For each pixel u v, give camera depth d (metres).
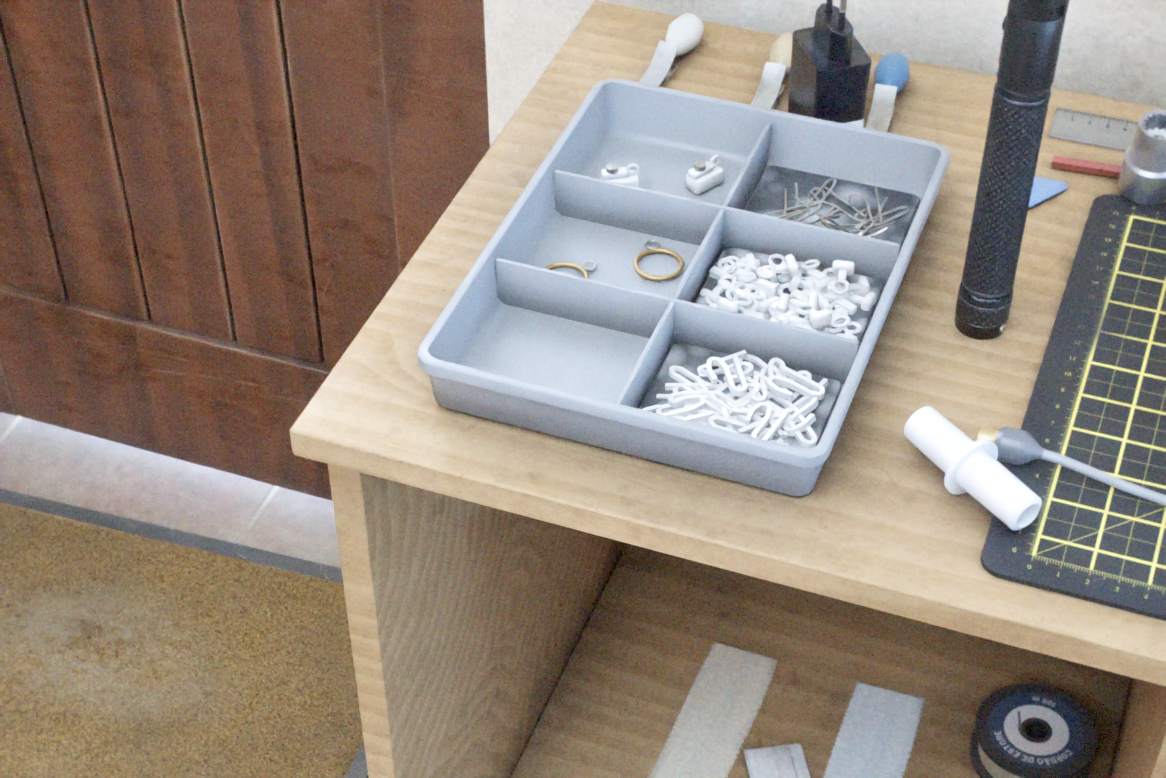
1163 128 1.047
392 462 0.928
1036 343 0.982
